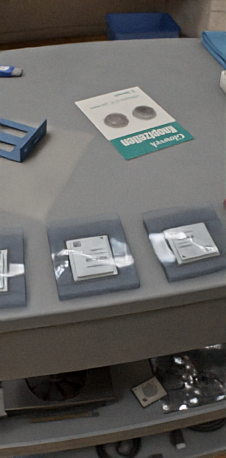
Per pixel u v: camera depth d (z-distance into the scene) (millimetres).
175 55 632
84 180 446
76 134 496
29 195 431
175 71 599
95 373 658
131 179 449
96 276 366
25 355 396
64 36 2447
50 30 2402
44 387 644
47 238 396
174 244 387
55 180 445
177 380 686
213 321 418
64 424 635
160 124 510
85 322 373
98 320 375
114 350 419
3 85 566
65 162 464
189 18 1931
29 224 406
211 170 461
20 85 566
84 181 445
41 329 369
